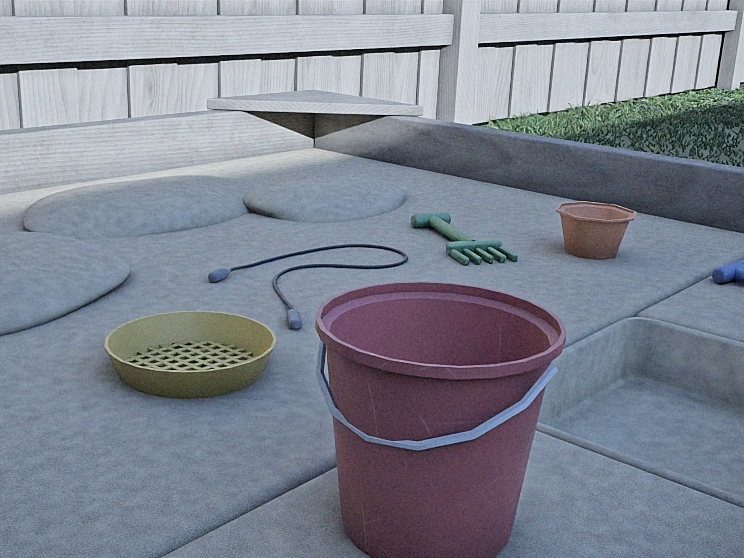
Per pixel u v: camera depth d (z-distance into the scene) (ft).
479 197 5.462
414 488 1.945
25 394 2.768
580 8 12.109
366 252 4.302
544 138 5.677
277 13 8.290
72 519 2.166
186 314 3.184
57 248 3.796
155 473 2.373
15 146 5.086
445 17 9.762
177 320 3.175
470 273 4.067
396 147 6.315
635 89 13.775
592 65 12.585
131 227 4.410
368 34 8.943
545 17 11.184
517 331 2.203
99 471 2.371
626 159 5.296
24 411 2.665
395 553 2.024
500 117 11.294
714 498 2.380
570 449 2.586
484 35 10.346
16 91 6.645
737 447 3.183
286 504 2.261
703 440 3.220
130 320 3.368
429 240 4.540
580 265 4.250
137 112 7.379
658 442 3.191
